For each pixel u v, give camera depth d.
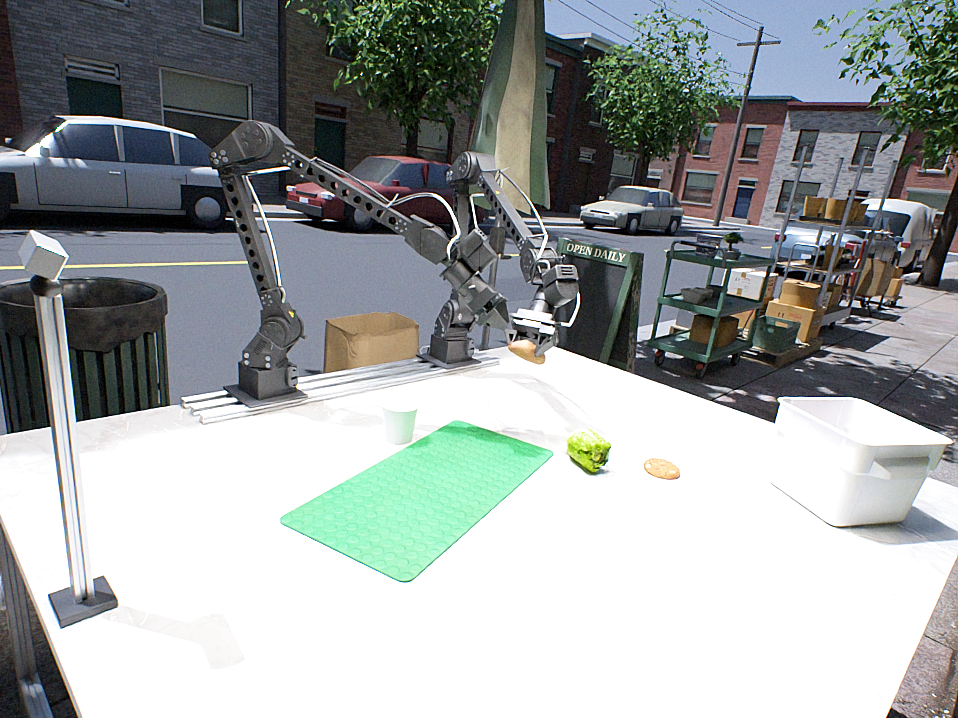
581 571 0.917
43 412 1.710
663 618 0.838
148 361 1.897
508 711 0.665
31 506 0.920
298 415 1.338
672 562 0.967
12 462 1.030
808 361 5.405
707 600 0.886
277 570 0.842
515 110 2.608
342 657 0.710
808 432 1.170
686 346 4.625
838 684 0.761
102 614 0.733
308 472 1.106
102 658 0.673
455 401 1.525
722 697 0.718
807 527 1.123
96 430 1.170
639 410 1.614
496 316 1.199
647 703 0.697
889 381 5.054
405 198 1.235
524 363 1.902
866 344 6.402
